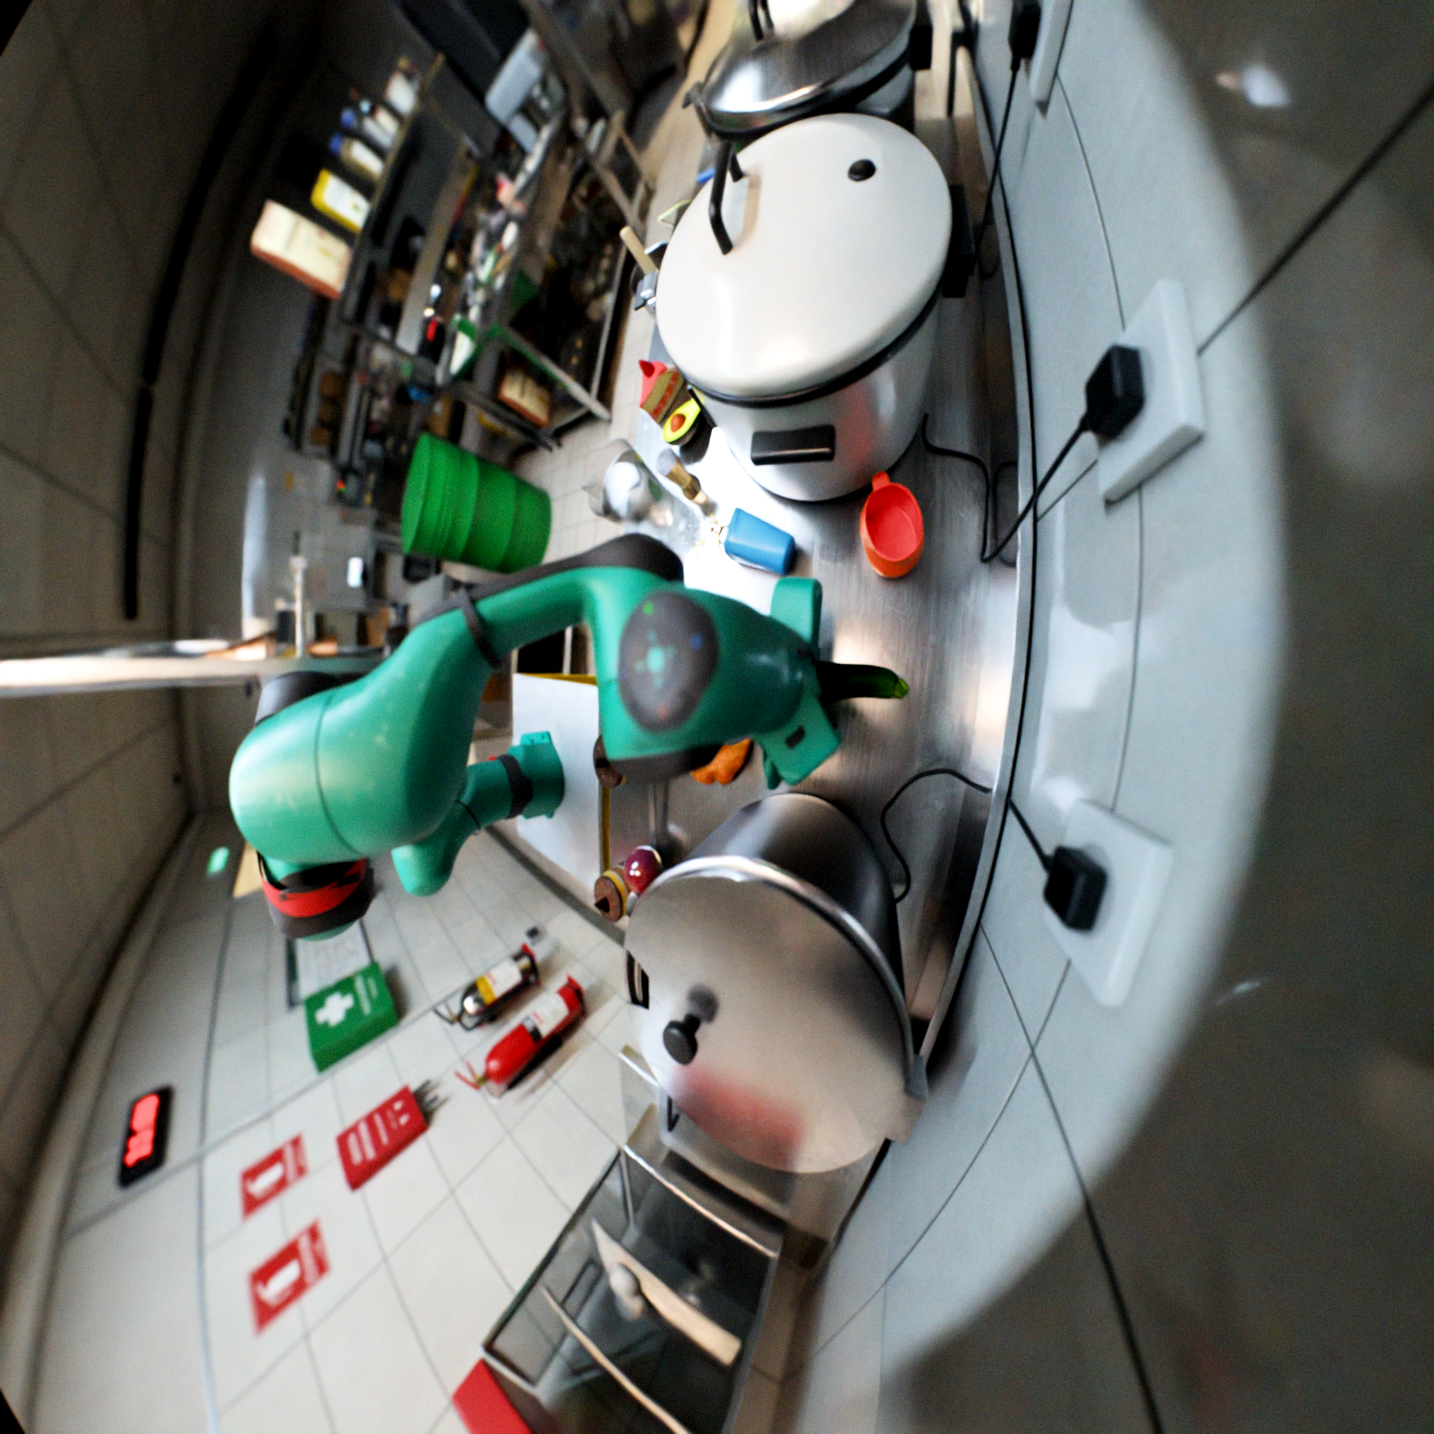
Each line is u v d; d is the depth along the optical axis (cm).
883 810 43.8
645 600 17.9
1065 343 17.2
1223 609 6.8
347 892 17.3
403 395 224.2
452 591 102.0
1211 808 7.2
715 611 17.3
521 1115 82.9
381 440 198.3
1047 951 18.4
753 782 52.6
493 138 153.6
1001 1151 15.6
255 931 75.1
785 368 22.8
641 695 17.7
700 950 27.7
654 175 144.3
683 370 28.1
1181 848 8.6
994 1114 18.3
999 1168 14.9
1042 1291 6.8
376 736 14.2
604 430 171.0
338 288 50.8
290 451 135.6
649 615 17.5
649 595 17.9
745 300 21.5
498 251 89.1
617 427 166.4
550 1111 88.2
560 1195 65.4
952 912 35.6
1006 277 22.4
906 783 42.1
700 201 22.1
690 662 16.7
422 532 125.3
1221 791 6.8
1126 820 12.6
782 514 47.4
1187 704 9.1
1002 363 26.8
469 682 20.4
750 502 49.4
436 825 19.1
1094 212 9.4
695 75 120.6
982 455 34.4
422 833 17.7
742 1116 27.5
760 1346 40.6
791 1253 57.3
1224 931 5.5
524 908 183.7
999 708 30.6
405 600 127.3
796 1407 22.8
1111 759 15.0
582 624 185.2
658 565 25.4
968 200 27.5
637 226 144.0
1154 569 11.3
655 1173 52.5
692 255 22.8
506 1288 39.5
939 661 39.8
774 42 15.3
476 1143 68.4
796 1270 57.1
